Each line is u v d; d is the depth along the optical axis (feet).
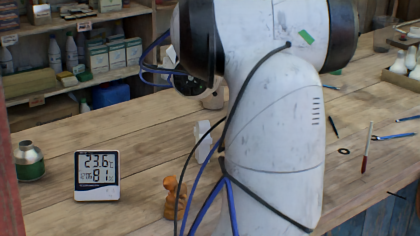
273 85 1.734
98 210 3.809
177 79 3.185
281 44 1.905
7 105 8.626
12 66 9.327
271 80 1.739
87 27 8.998
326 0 1.970
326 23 1.945
